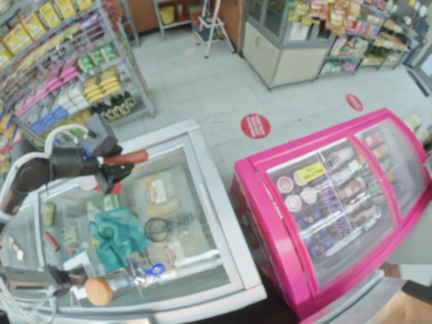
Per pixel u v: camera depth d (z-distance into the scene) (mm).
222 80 1882
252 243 917
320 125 1621
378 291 253
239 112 1694
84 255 470
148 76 1980
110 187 277
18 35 427
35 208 527
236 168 672
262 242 653
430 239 534
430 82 1956
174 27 2525
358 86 1886
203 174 566
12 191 143
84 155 258
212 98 1776
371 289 286
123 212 514
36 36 523
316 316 298
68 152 231
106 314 393
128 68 1098
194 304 421
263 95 1779
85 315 378
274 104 1729
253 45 1643
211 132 1614
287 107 1712
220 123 1649
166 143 639
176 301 429
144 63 2106
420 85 2101
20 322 242
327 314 282
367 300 253
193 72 1958
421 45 1635
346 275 421
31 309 325
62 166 216
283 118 1657
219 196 537
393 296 196
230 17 1790
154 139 623
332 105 1729
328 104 1734
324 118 1655
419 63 2057
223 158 1510
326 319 274
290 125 1624
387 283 254
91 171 274
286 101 1745
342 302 294
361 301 265
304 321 302
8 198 138
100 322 333
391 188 505
